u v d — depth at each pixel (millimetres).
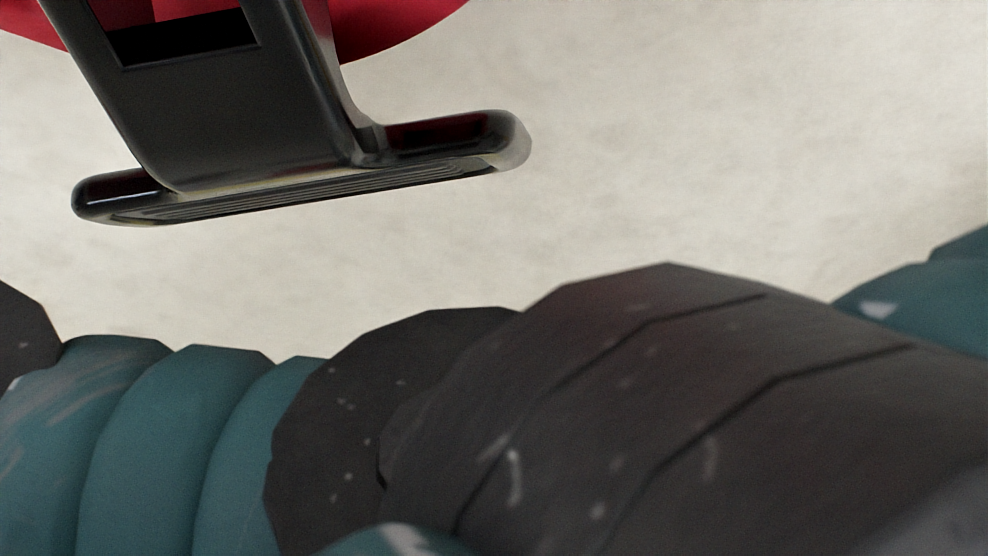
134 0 121
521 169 195
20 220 201
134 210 140
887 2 171
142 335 225
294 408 55
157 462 55
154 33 118
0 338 61
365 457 53
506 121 136
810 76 181
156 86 118
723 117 187
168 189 137
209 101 120
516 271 214
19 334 61
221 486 54
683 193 200
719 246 210
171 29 118
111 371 59
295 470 53
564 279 216
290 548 51
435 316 58
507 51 177
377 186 149
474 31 174
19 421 57
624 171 196
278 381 58
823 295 221
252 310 220
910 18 174
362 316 222
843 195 201
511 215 203
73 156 191
